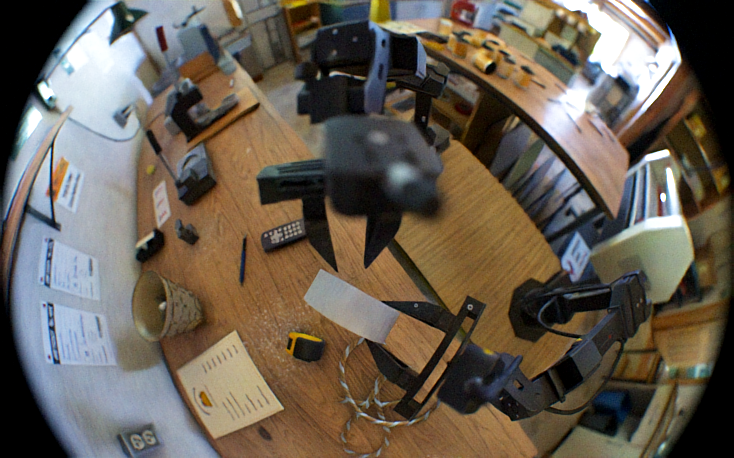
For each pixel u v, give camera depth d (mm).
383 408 397
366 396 408
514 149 1333
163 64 1148
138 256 469
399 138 94
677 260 249
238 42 1110
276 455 347
